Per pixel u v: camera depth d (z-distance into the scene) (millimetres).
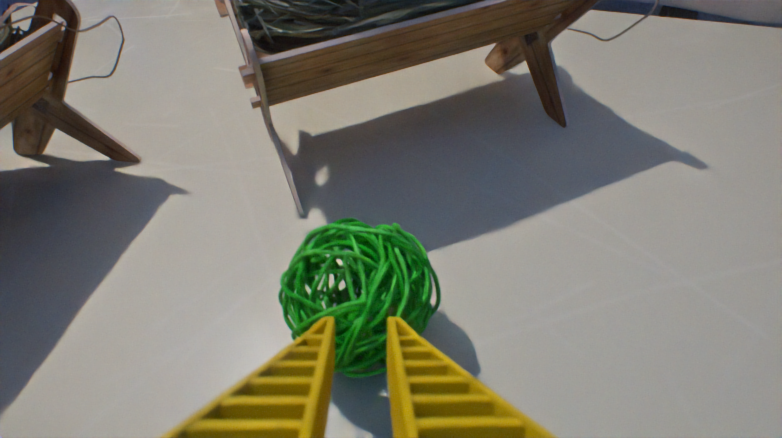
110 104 397
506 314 223
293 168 315
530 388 197
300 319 176
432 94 367
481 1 227
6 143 367
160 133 359
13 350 231
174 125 366
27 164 344
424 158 312
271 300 240
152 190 311
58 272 265
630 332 211
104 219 294
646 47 392
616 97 344
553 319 219
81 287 256
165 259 266
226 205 294
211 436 85
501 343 213
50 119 319
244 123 359
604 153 300
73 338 233
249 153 331
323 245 180
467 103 354
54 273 265
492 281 237
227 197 300
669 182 277
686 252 240
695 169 283
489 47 415
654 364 200
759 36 390
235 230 278
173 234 280
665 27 415
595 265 239
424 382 105
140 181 319
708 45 387
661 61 375
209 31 490
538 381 199
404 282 175
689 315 215
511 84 368
